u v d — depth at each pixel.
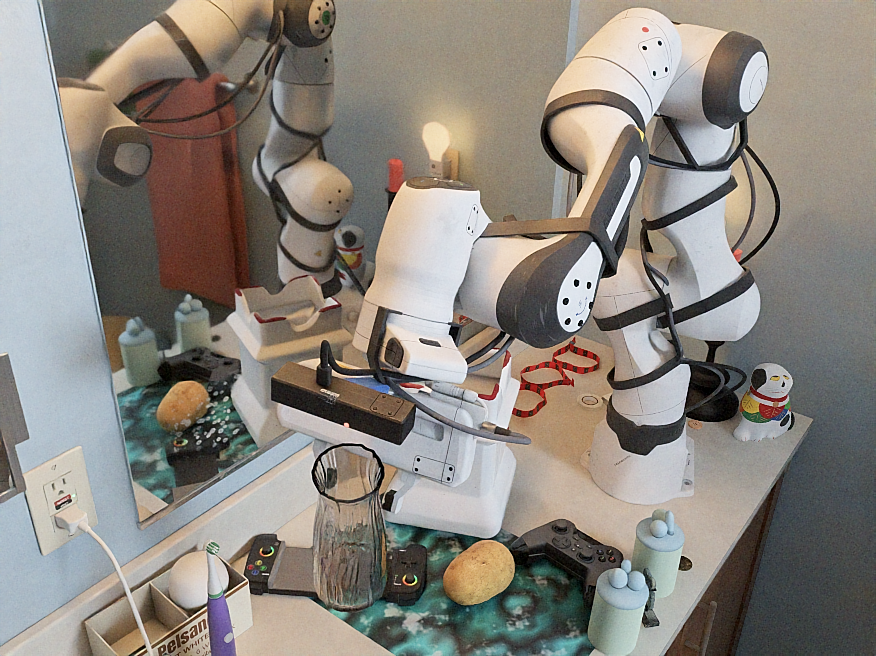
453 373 0.755
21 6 0.748
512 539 1.244
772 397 1.433
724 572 1.435
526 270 0.777
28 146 0.792
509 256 0.801
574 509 1.308
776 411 1.442
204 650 1.039
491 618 1.113
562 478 1.374
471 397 0.798
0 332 0.826
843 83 1.307
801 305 1.476
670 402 1.251
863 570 1.591
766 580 1.733
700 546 1.242
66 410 0.914
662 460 1.300
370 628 1.094
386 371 0.785
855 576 1.606
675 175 1.107
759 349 1.555
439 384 0.806
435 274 0.774
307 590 1.131
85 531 0.923
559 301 0.773
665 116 1.049
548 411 1.542
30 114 0.784
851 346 1.449
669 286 1.169
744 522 1.290
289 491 1.245
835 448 1.535
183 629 0.998
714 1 1.379
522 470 1.390
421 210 0.769
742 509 1.316
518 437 0.779
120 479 1.004
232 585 1.093
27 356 0.857
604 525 1.277
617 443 1.311
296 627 1.094
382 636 1.083
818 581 1.659
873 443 1.488
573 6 1.508
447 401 0.806
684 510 1.311
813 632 1.710
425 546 1.227
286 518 1.259
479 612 1.121
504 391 1.212
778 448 1.458
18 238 0.811
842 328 1.447
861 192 1.349
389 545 1.228
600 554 1.164
